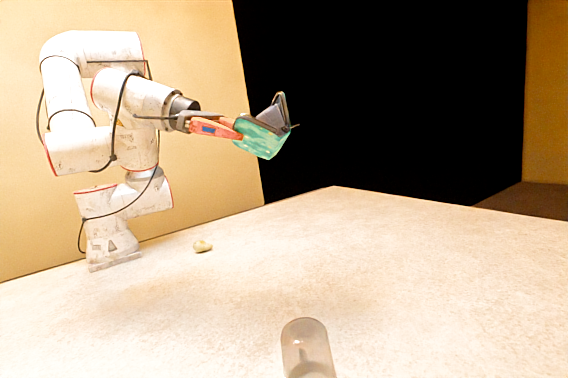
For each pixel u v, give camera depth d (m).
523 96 3.435
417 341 0.450
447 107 2.660
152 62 1.379
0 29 1.102
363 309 0.540
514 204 2.969
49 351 0.549
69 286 0.804
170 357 0.490
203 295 0.664
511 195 3.232
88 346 0.547
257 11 1.620
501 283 0.557
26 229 1.206
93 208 0.870
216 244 0.953
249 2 1.591
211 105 1.545
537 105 3.376
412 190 2.525
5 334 0.623
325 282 0.645
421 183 2.582
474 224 0.826
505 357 0.401
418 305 0.529
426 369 0.400
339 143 2.035
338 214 1.071
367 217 0.999
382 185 2.316
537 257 0.624
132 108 0.522
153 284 0.748
